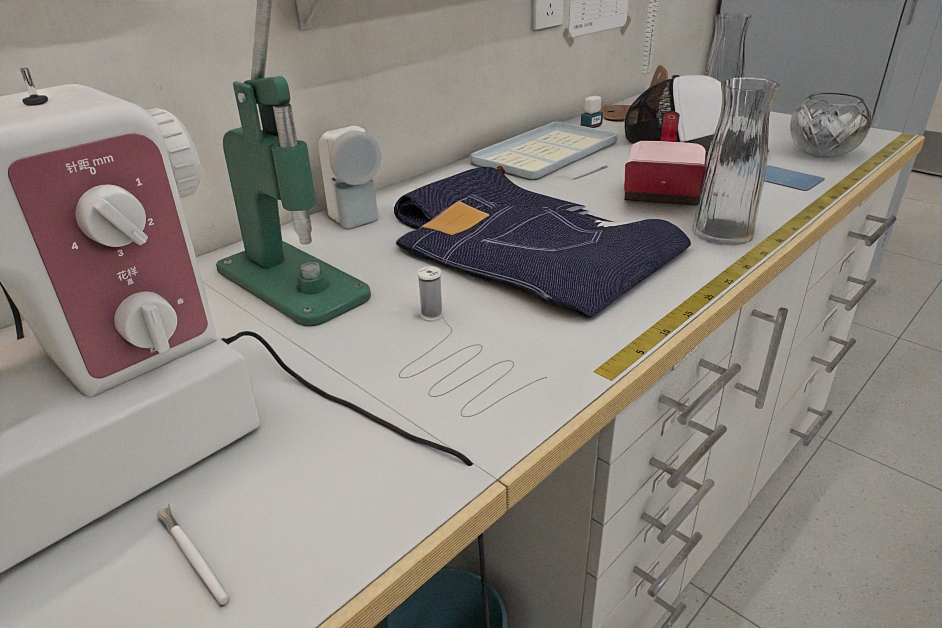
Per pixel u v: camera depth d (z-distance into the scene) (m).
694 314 0.748
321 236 0.964
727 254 0.869
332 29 0.953
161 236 0.508
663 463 0.822
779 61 1.662
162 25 0.790
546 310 0.767
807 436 1.385
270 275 0.835
